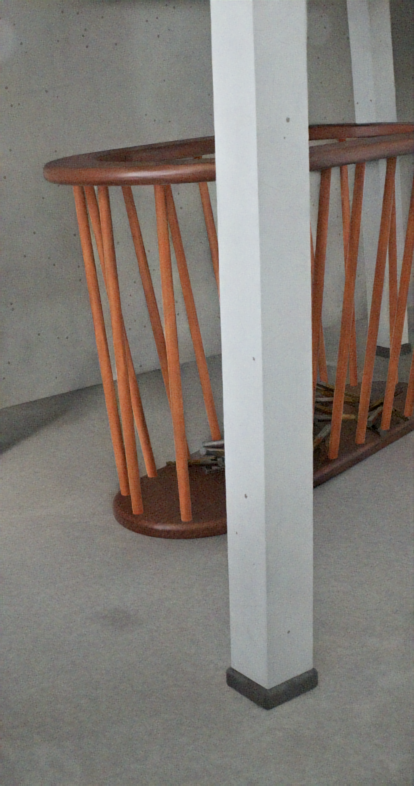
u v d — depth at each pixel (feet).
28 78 3.370
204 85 3.770
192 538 2.471
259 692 1.778
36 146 3.437
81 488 2.819
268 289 1.608
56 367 3.644
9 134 3.373
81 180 2.248
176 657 1.970
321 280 2.510
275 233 1.595
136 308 3.788
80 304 3.652
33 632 2.089
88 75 3.494
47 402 3.583
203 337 3.985
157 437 3.174
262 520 1.699
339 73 4.125
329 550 2.368
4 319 3.494
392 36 4.253
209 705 1.808
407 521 2.486
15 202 3.434
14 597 2.239
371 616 2.069
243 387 1.676
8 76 3.328
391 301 3.339
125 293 3.749
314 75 4.054
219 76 1.581
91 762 1.666
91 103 3.522
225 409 1.725
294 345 1.659
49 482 2.874
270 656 1.762
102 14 3.477
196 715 1.781
